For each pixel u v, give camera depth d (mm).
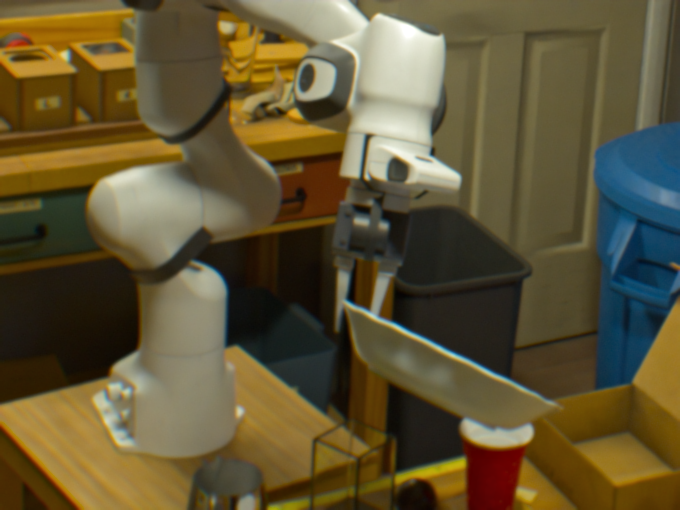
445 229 3805
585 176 4253
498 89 4023
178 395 2286
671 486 1930
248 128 3045
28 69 2860
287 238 3814
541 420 2022
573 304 4329
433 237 3802
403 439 3493
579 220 4278
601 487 1914
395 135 1769
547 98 4114
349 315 1740
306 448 2348
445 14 3886
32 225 2821
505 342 3528
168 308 2252
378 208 1767
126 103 2937
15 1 3333
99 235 2192
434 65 1797
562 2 4057
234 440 2353
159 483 2233
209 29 2218
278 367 3227
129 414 2322
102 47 3025
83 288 3576
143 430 2294
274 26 2007
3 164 2783
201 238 2237
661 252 3330
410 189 1799
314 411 2449
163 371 2279
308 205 3101
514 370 4165
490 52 3983
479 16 3939
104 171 2836
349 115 1807
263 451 2332
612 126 4242
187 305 2254
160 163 2888
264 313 3547
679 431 2040
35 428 2340
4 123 2873
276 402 2464
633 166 3437
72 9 3401
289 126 3073
